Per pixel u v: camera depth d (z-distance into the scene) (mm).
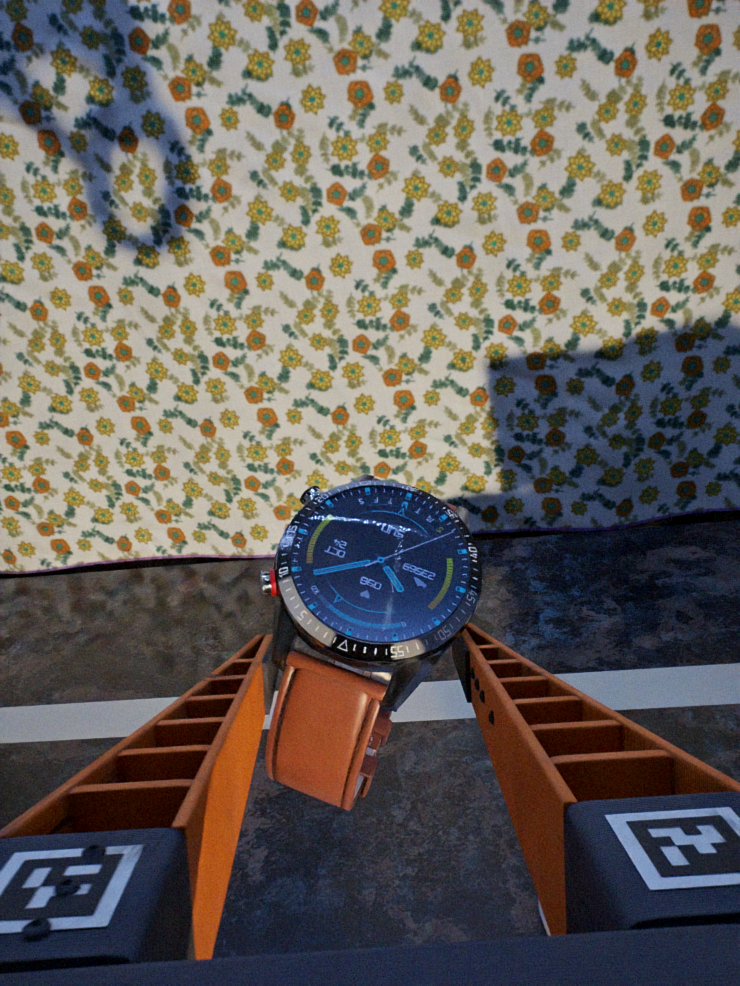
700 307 671
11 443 777
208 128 616
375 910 478
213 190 639
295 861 514
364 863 505
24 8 592
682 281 659
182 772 122
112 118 620
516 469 754
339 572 179
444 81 596
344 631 171
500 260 658
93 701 669
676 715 569
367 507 189
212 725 134
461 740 578
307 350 700
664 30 568
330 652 172
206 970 64
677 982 60
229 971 63
